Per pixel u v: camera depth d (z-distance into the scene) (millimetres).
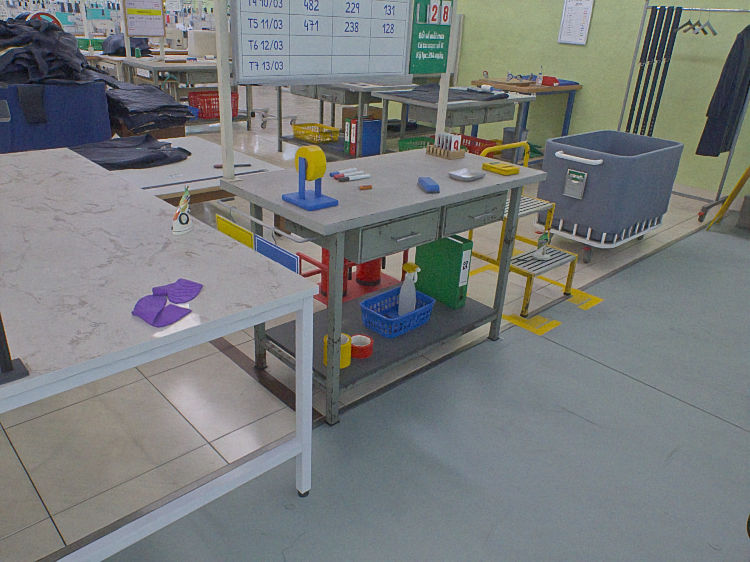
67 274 1504
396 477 1905
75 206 1993
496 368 2536
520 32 6086
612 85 5533
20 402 1100
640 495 1891
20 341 1203
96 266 1558
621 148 4200
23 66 4066
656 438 2160
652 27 4836
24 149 4187
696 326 3004
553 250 3212
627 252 3944
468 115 4560
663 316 3088
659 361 2665
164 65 6194
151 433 2033
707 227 4552
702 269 3735
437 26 2530
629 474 1978
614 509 1830
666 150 3658
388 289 2830
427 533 1705
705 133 4526
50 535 1627
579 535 1729
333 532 1690
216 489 1531
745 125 4826
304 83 2095
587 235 3637
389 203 1936
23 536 1619
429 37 2520
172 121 4908
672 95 5174
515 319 2963
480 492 1865
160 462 1908
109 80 4676
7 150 4126
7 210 1919
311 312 1554
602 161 3436
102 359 1174
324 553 1623
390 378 2422
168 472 1870
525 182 2378
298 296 1488
